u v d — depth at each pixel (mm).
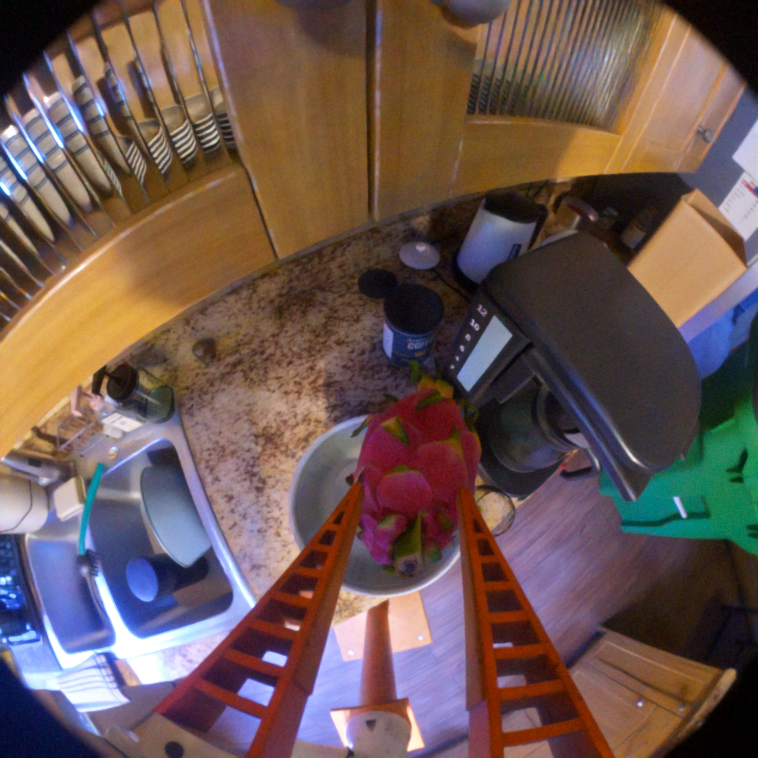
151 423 502
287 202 116
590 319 212
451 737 739
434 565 282
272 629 54
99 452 466
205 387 542
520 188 710
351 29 57
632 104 140
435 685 905
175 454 567
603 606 1016
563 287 225
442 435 142
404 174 135
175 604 490
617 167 225
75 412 320
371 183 136
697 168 396
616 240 802
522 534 1227
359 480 133
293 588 74
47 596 303
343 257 606
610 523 1216
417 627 1040
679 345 207
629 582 1053
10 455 197
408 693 887
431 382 188
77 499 385
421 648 1000
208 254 114
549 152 165
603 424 181
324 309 621
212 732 659
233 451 492
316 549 85
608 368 193
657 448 165
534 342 216
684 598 923
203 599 516
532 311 212
